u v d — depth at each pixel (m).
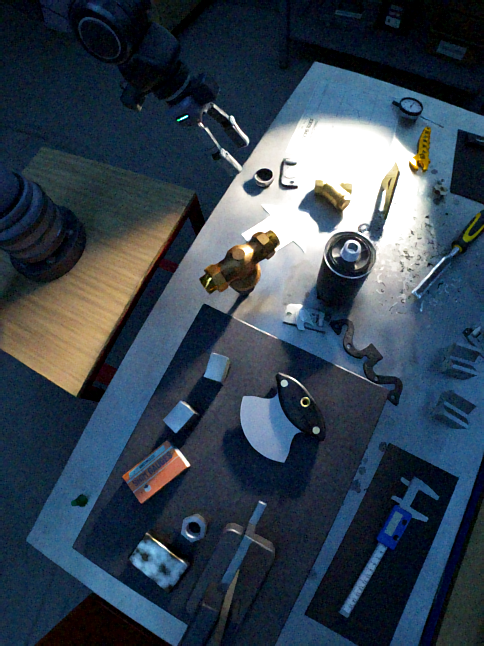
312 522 0.423
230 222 0.668
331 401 0.471
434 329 0.577
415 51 1.755
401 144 0.710
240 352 0.500
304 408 0.450
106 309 0.791
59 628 0.553
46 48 2.318
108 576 0.486
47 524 0.514
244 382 0.486
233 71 2.049
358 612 0.448
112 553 0.423
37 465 1.365
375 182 0.680
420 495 0.494
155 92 0.330
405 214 0.652
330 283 0.532
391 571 0.463
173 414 0.439
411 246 0.629
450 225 0.639
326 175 0.691
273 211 0.668
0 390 1.480
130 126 1.944
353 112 0.747
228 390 0.484
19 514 1.303
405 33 1.783
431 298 0.595
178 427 0.433
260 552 0.386
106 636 0.587
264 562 0.382
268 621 0.387
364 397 0.469
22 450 1.388
